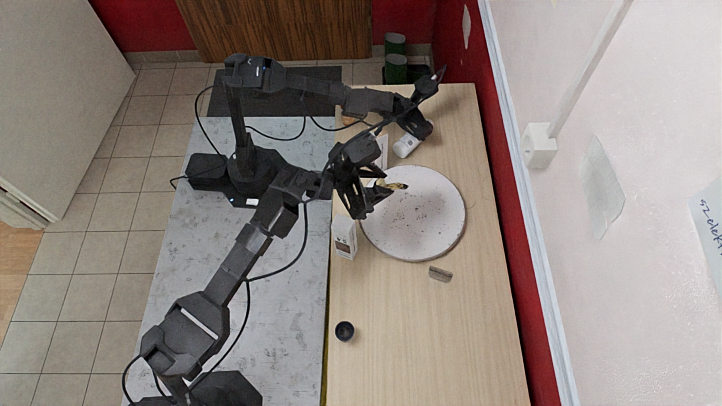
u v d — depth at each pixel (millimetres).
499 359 954
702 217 449
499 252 1077
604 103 639
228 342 1091
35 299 1849
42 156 1883
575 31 724
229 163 1258
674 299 495
